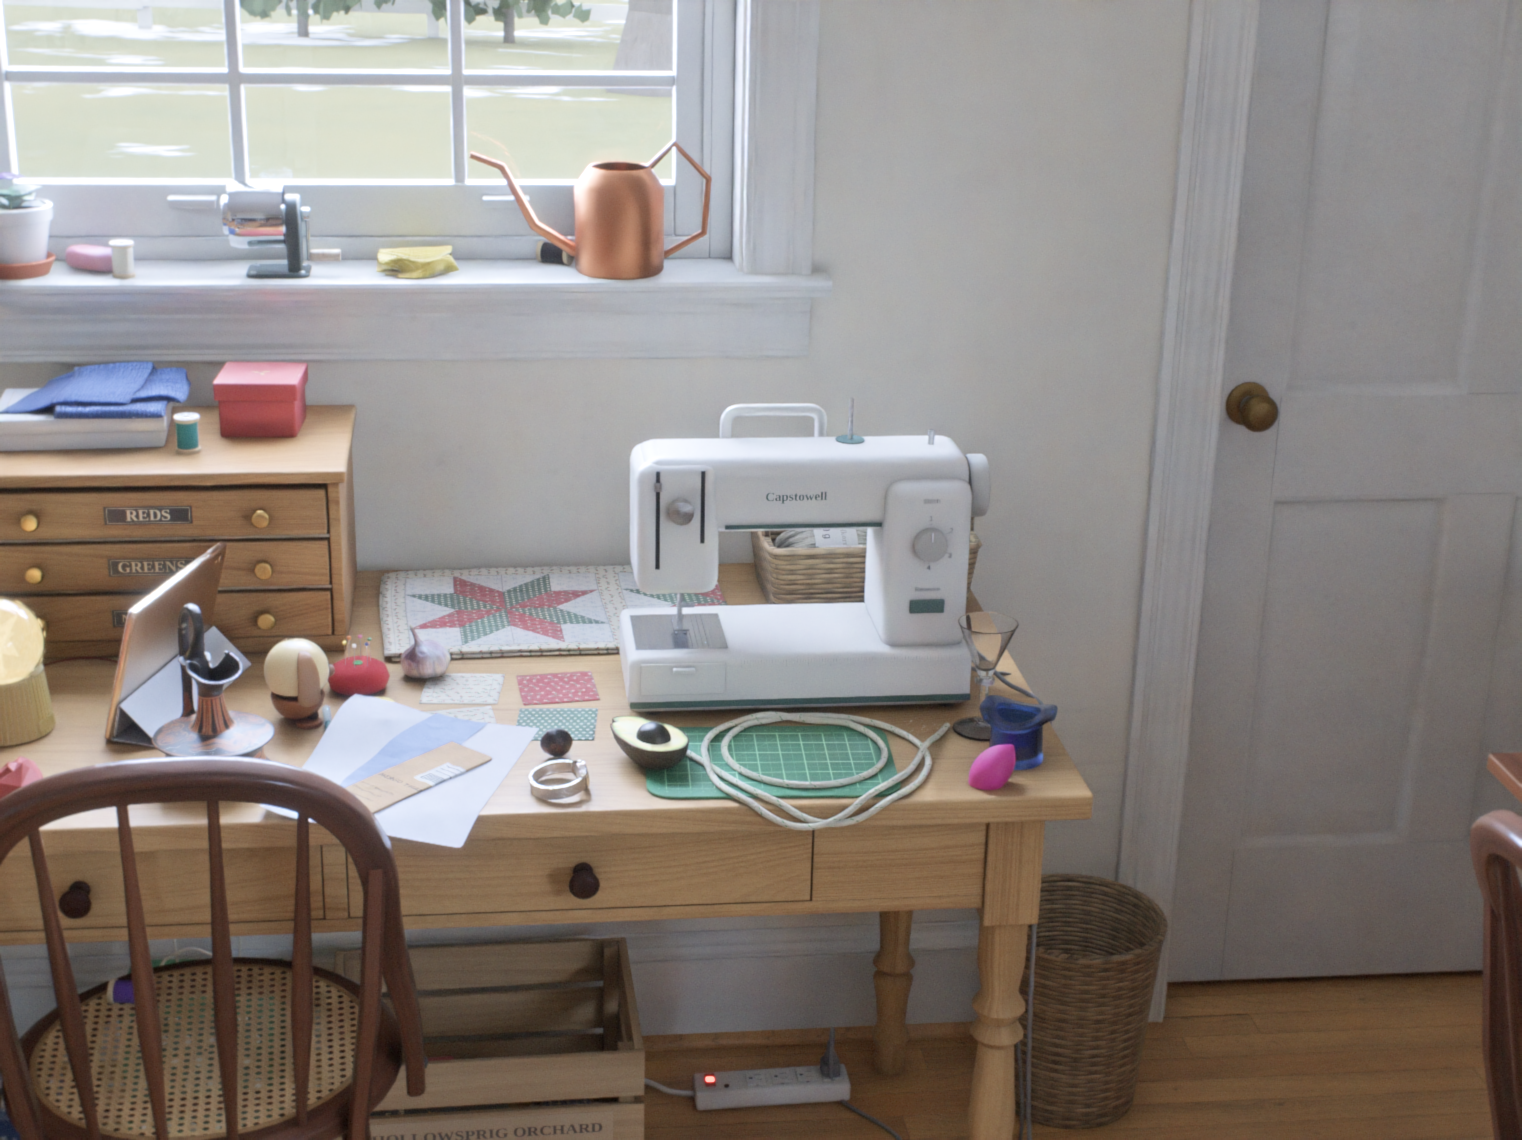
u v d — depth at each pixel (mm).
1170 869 3345
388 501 3022
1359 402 3223
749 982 3320
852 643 2599
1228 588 3300
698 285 2915
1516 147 3120
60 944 2164
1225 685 3354
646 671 2547
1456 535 3313
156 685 2533
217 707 2371
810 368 3025
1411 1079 3301
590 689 2646
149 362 2810
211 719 2370
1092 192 2987
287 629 2718
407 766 2429
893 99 2914
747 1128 3146
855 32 2879
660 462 2512
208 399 2947
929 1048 3350
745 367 3015
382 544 3042
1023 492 3122
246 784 2077
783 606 2706
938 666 2588
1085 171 2976
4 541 2649
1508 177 3134
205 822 2305
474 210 2985
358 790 2371
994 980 2530
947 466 2546
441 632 2784
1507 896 2110
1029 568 3162
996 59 2912
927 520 2541
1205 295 3042
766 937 3312
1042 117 2945
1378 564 3319
